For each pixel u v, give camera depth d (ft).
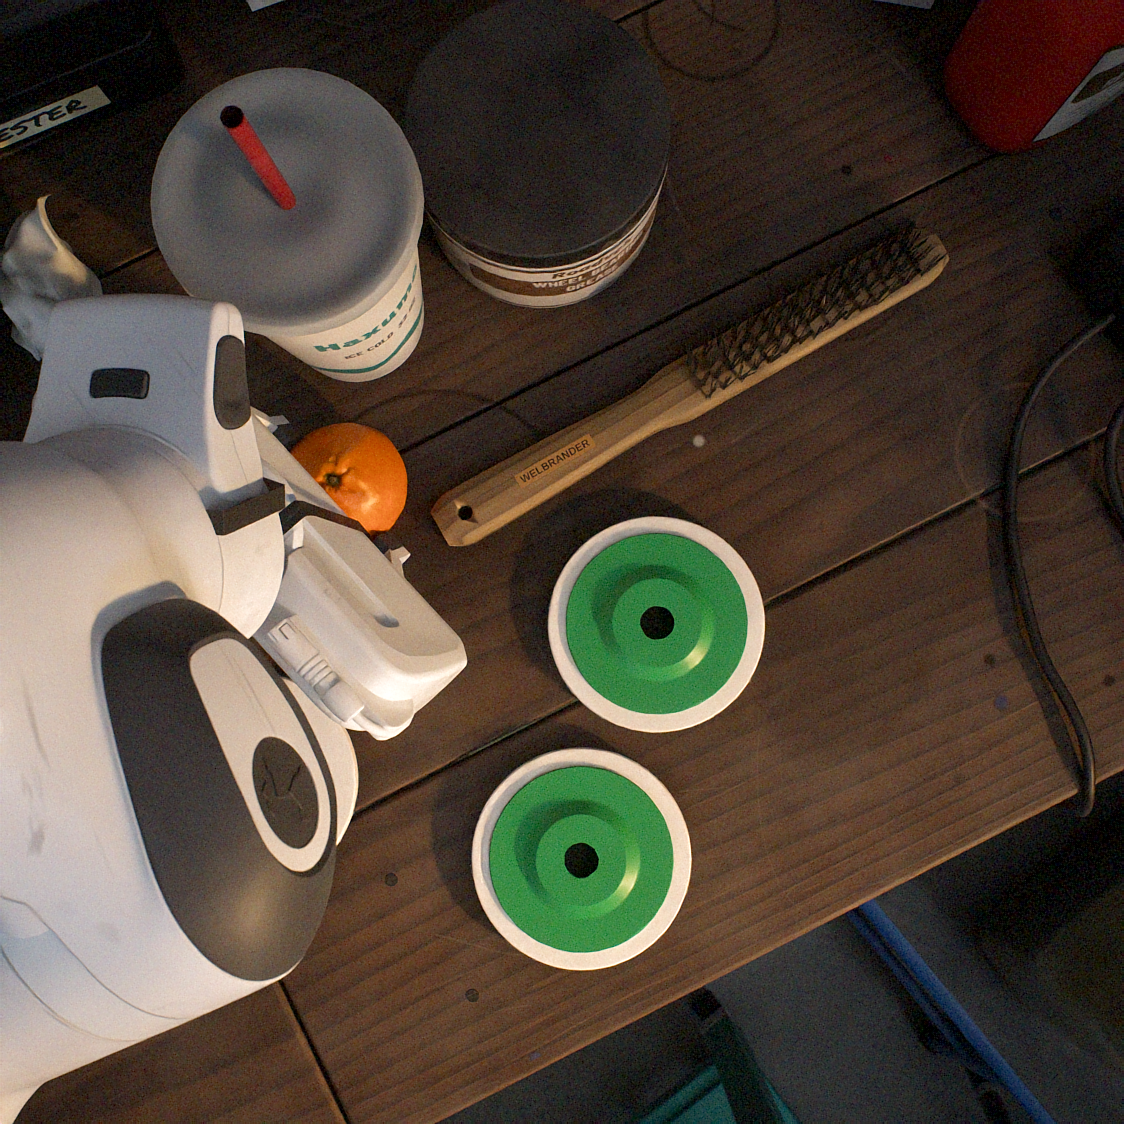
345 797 2.052
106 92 2.114
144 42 2.031
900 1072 5.065
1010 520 2.100
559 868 2.037
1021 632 2.104
